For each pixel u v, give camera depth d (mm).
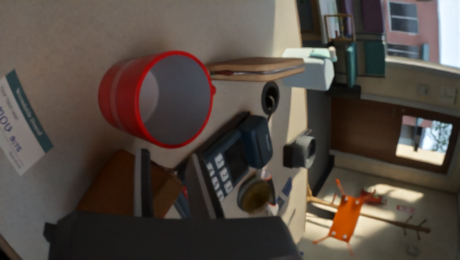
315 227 2655
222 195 346
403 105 2455
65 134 194
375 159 3066
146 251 71
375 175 3164
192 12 289
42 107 170
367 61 2429
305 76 454
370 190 2761
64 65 180
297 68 318
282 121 531
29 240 160
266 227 98
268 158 394
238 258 81
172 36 274
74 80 192
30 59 149
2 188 138
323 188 3245
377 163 3050
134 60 188
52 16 155
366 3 2079
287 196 633
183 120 231
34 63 154
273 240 93
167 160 304
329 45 2816
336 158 3545
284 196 619
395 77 2389
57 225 70
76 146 206
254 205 449
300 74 458
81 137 209
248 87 412
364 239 2267
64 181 197
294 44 523
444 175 2278
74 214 70
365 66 2615
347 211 1368
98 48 205
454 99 1874
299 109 595
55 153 187
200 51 314
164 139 207
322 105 2944
